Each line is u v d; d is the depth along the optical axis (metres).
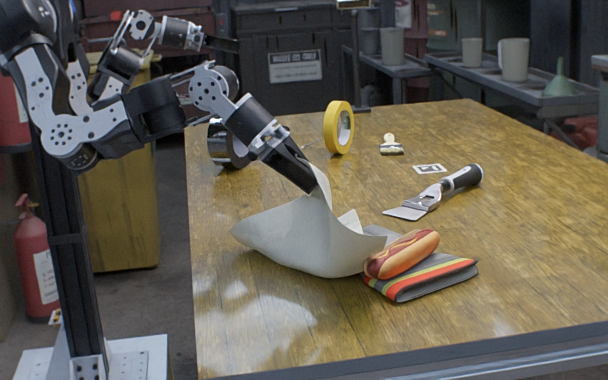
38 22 1.074
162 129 1.038
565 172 1.440
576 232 1.140
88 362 1.422
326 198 0.987
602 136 2.343
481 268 1.037
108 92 1.432
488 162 1.539
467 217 1.236
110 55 1.498
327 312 0.941
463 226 1.197
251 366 0.827
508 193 1.340
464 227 1.193
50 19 1.138
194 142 1.880
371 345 0.855
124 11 5.559
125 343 1.633
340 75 5.311
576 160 1.514
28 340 2.708
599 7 3.676
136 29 1.460
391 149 1.655
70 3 1.391
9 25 1.066
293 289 1.013
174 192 4.378
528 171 1.461
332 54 5.263
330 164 1.600
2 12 1.065
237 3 5.865
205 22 5.127
